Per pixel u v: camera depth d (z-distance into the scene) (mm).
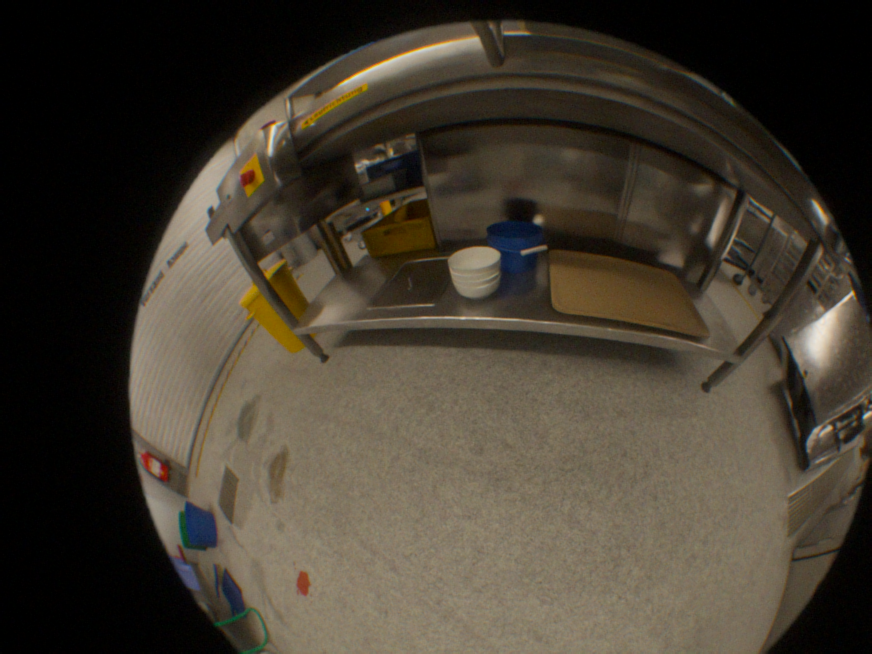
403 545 478
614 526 484
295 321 614
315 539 454
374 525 502
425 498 549
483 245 774
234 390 801
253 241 282
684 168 310
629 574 405
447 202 612
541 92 114
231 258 732
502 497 548
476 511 530
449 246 784
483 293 539
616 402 672
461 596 408
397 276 695
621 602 362
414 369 772
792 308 555
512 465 591
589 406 670
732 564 319
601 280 614
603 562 436
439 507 536
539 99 147
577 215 611
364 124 133
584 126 310
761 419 573
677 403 655
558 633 335
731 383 681
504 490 557
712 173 262
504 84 98
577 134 342
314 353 764
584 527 492
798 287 167
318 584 369
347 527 491
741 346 457
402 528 503
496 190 567
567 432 632
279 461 584
